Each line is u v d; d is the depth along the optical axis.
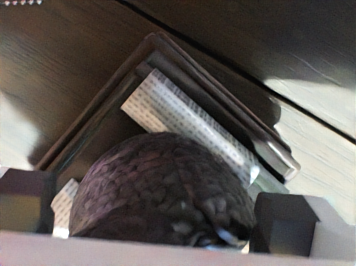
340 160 0.218
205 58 0.212
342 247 0.095
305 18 0.206
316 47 0.208
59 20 0.212
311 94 0.212
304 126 0.216
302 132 0.216
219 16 0.207
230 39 0.209
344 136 0.219
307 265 0.064
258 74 0.212
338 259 0.096
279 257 0.066
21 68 0.217
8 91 0.220
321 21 0.206
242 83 0.213
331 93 0.212
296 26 0.207
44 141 0.224
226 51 0.210
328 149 0.217
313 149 0.218
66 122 0.221
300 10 0.205
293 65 0.210
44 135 0.223
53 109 0.220
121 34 0.211
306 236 0.101
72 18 0.211
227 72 0.213
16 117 0.222
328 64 0.209
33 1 0.209
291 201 0.109
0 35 0.214
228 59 0.211
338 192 0.221
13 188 0.099
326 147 0.217
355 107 0.213
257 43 0.209
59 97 0.219
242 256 0.065
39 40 0.214
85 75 0.216
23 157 0.226
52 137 0.223
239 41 0.209
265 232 0.106
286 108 0.214
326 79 0.211
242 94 0.214
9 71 0.218
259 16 0.207
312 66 0.210
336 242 0.096
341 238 0.095
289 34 0.207
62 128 0.222
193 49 0.212
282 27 0.207
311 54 0.209
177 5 0.207
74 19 0.211
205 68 0.213
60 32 0.213
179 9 0.208
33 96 0.220
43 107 0.220
